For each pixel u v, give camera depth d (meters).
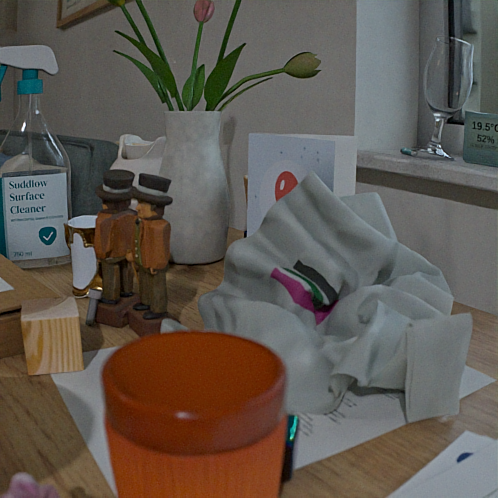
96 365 0.425
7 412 0.345
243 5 1.071
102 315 0.503
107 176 0.477
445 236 0.771
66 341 0.403
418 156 0.831
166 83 0.640
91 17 1.738
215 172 0.683
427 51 0.931
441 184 0.764
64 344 0.403
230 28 0.603
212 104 0.659
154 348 0.260
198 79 0.746
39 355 0.398
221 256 0.716
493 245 0.706
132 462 0.208
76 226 0.557
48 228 0.658
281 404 0.220
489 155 0.760
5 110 2.757
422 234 0.805
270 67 1.033
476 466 0.287
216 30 1.159
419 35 0.938
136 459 0.205
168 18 1.319
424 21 0.922
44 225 0.655
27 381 0.391
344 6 0.856
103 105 1.710
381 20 0.875
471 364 0.433
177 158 0.671
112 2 0.683
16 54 0.607
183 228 0.679
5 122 2.773
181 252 0.689
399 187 0.829
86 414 0.353
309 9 0.923
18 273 0.512
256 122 1.091
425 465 0.303
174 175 0.673
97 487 0.279
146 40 1.426
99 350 0.452
